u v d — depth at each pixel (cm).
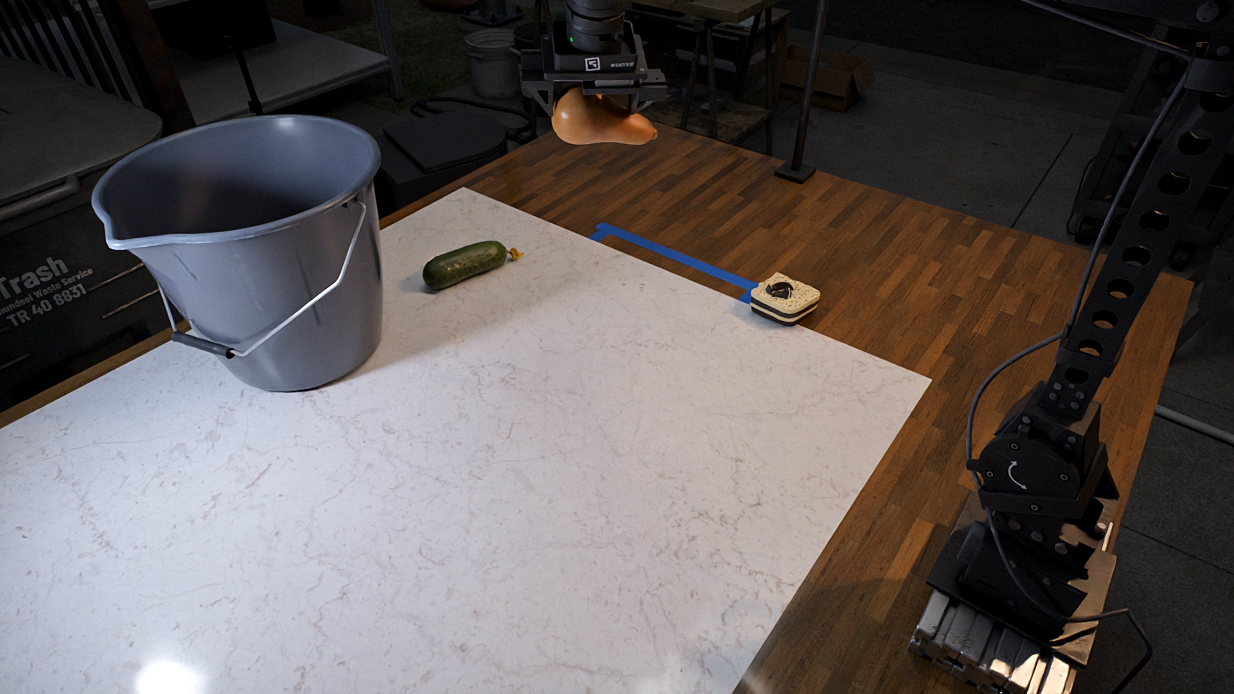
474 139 250.8
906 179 317.5
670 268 120.2
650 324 108.9
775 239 126.7
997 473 63.9
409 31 473.7
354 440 91.7
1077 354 56.6
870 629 72.7
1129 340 105.8
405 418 94.6
